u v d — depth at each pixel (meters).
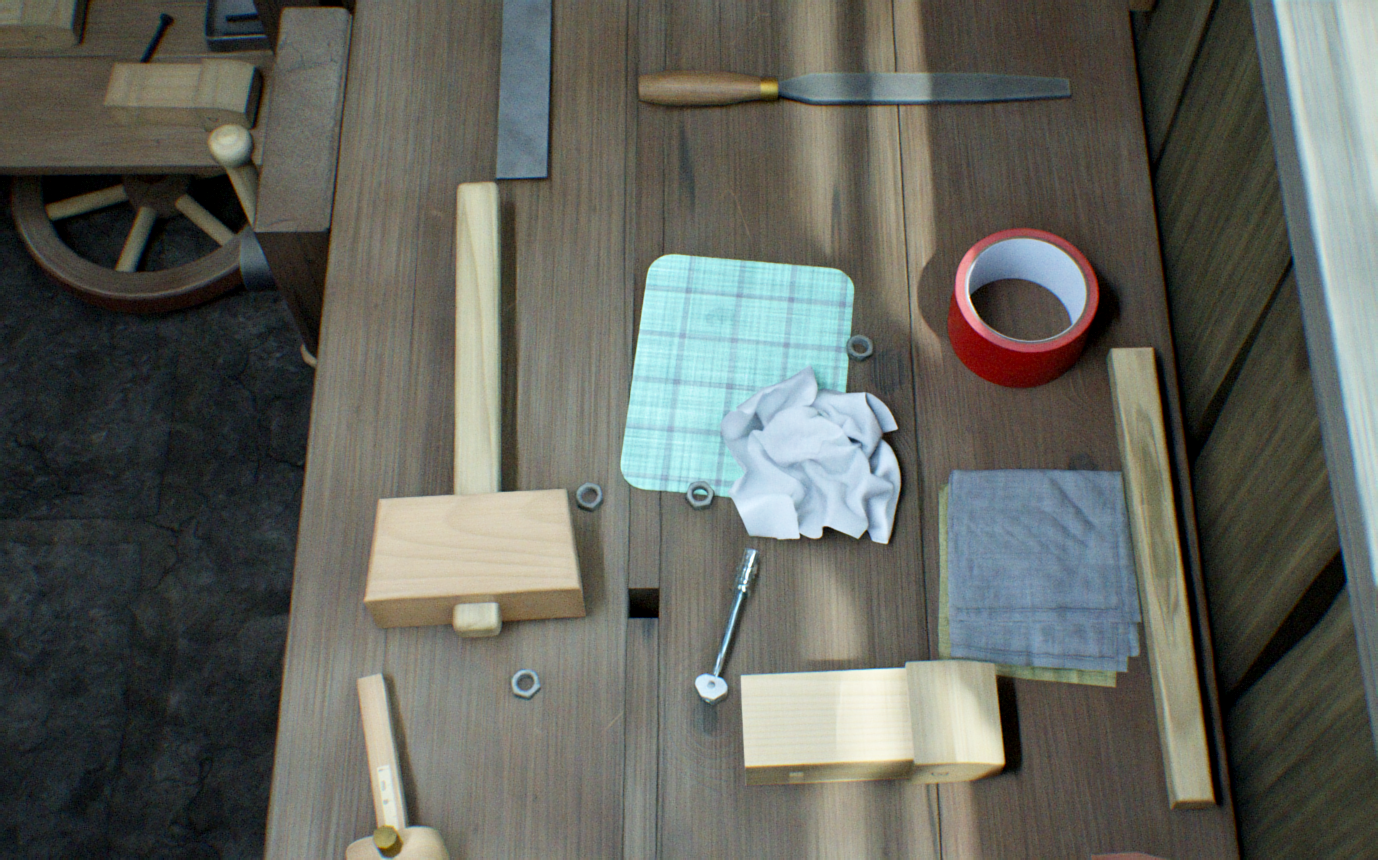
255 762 2.102
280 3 1.863
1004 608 1.257
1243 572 1.195
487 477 1.268
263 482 2.260
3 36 2.183
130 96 2.126
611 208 1.415
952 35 1.488
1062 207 1.413
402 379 1.349
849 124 1.449
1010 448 1.321
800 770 1.183
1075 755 1.220
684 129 1.448
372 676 1.228
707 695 1.224
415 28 1.493
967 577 1.266
